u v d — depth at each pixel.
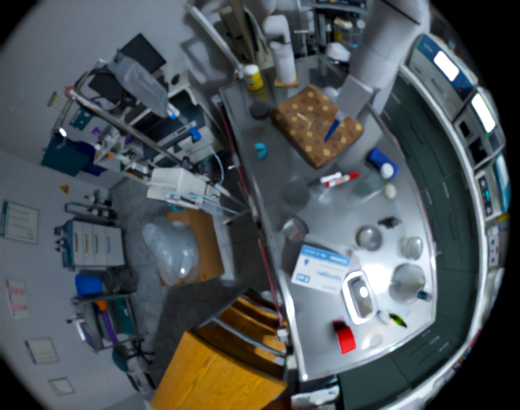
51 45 0.337
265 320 1.126
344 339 0.334
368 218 0.462
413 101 0.589
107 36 0.611
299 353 0.429
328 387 0.693
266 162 0.636
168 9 0.618
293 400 0.667
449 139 0.380
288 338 0.488
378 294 0.388
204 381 0.496
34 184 1.187
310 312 0.465
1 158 0.603
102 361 1.150
